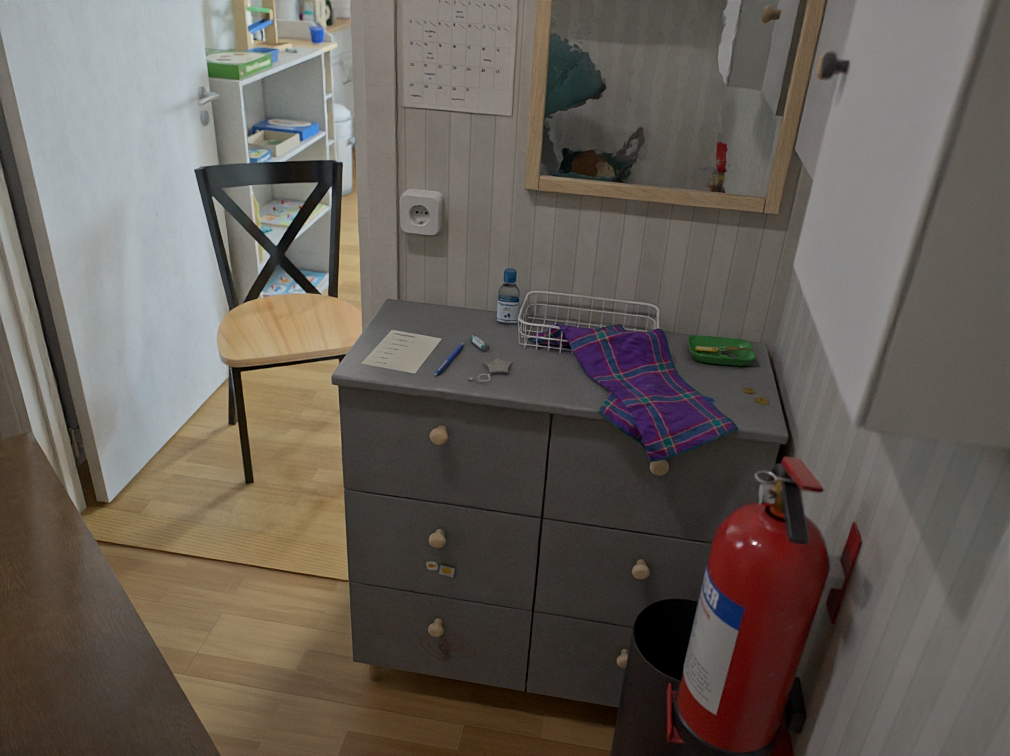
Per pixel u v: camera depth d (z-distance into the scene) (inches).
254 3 199.45
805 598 39.91
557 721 73.56
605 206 63.52
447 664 71.52
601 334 60.77
